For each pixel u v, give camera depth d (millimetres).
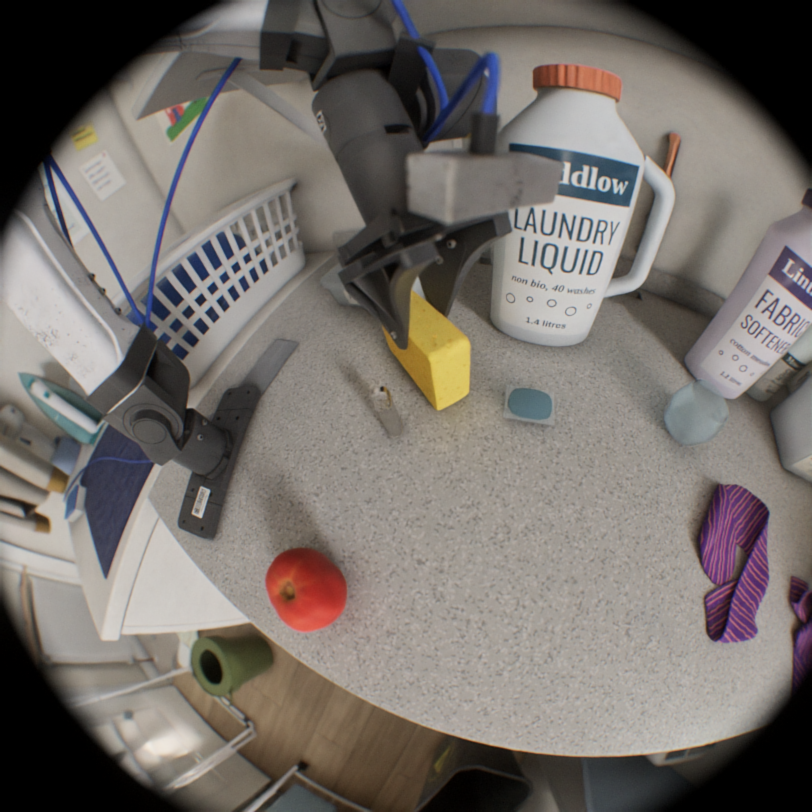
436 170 65
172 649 725
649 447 204
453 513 207
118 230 340
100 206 245
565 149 110
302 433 268
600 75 54
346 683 140
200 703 571
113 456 305
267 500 232
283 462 252
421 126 111
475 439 238
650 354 261
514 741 99
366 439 253
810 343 91
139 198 350
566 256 184
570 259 185
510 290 245
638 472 195
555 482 206
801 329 84
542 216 163
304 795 290
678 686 85
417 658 149
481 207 82
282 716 604
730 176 109
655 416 219
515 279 230
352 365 309
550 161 84
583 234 162
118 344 106
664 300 315
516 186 83
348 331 346
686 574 137
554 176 90
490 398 259
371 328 341
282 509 225
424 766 476
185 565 316
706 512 157
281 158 332
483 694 127
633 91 102
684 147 125
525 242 191
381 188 115
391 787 410
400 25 90
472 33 106
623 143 90
